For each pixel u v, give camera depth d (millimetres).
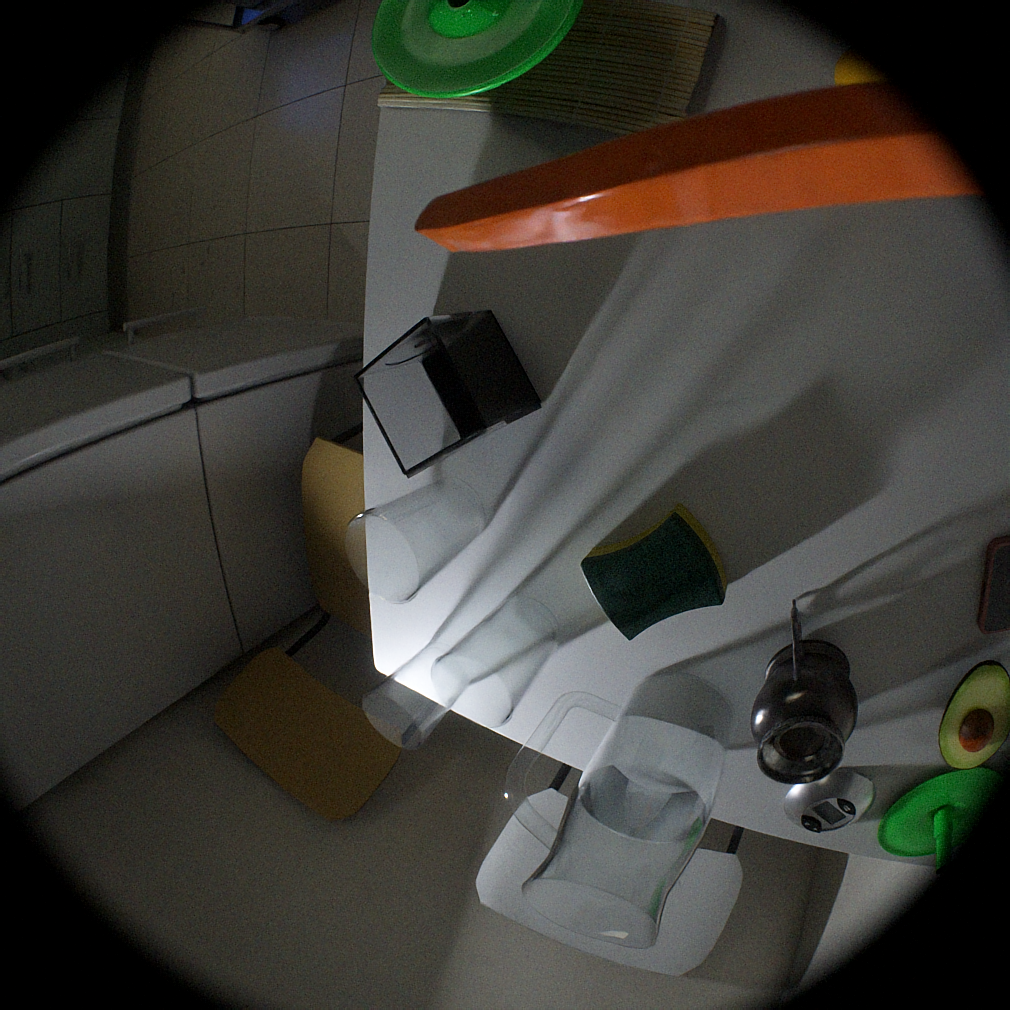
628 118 247
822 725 245
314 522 1015
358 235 1245
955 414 217
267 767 825
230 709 898
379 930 589
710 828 791
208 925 514
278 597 1139
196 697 964
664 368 312
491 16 198
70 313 1730
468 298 361
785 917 579
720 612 350
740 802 398
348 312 1355
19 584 545
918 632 269
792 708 270
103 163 1518
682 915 548
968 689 232
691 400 310
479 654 490
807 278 243
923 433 234
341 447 914
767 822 389
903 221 194
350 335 1118
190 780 771
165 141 1539
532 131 287
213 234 1546
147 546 785
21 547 543
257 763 829
